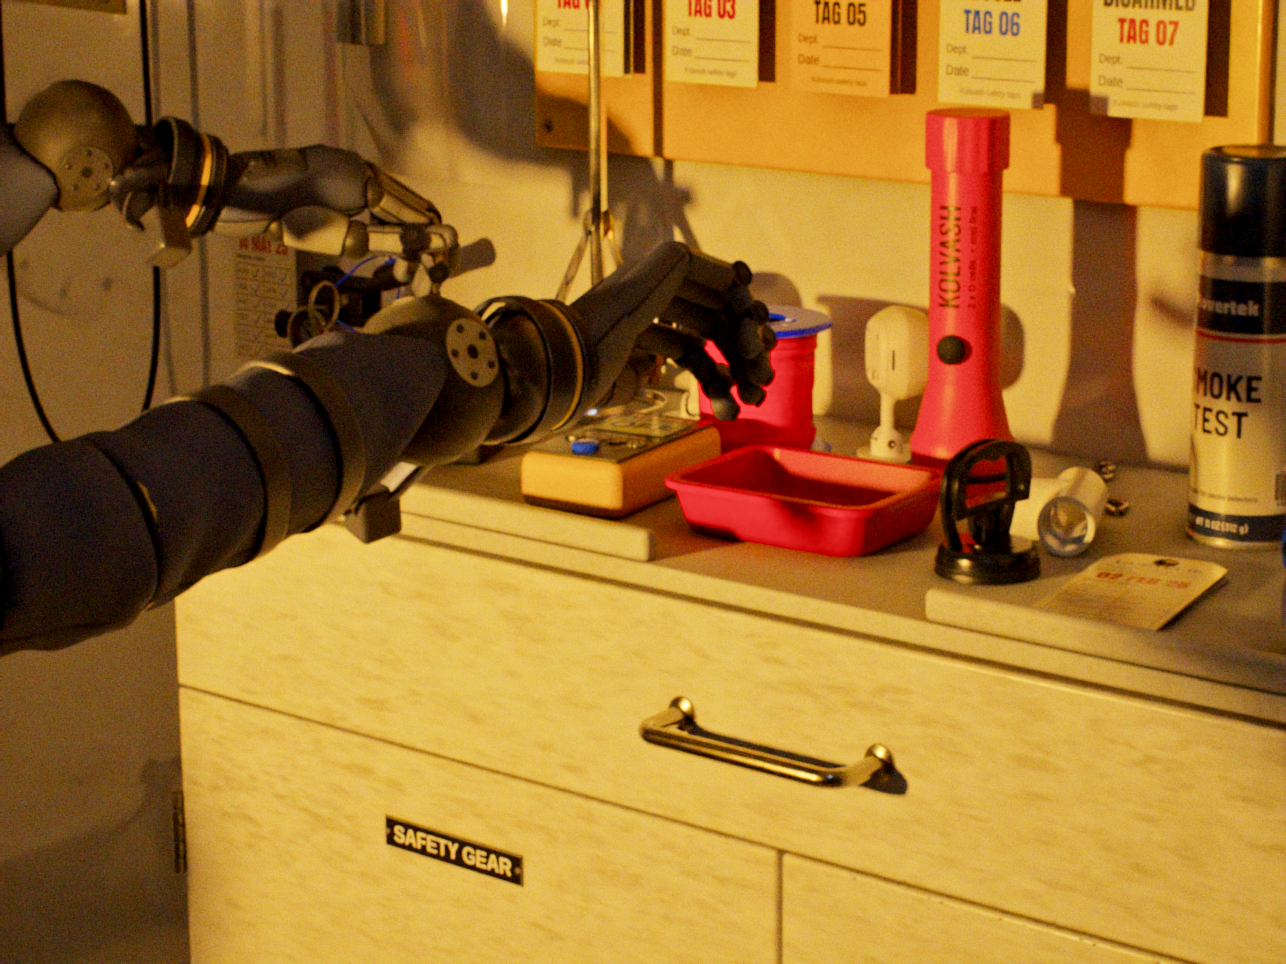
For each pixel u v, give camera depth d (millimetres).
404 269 1866
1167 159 1749
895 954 1538
